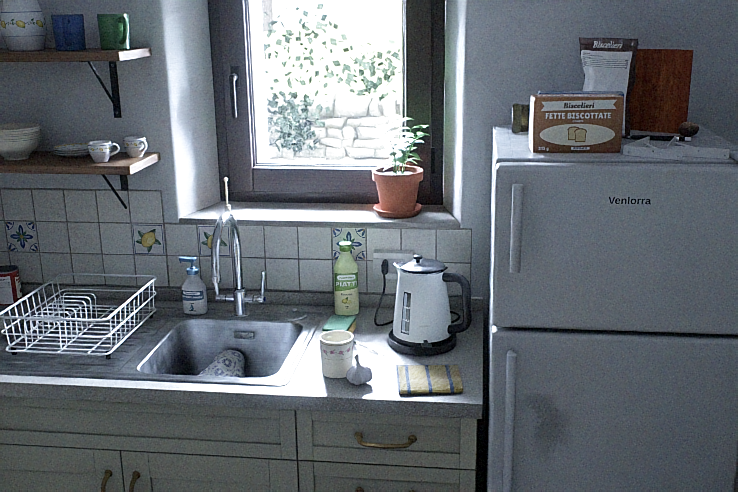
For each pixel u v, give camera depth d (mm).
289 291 2537
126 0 2364
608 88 2028
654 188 1719
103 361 2166
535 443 1911
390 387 1988
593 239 1765
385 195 2475
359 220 2467
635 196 1729
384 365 2109
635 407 1857
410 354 2164
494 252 1804
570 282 1797
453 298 2466
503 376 1876
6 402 2097
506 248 1794
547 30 2241
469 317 2152
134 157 2389
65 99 2467
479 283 2462
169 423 2063
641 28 2209
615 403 1860
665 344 1808
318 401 1952
